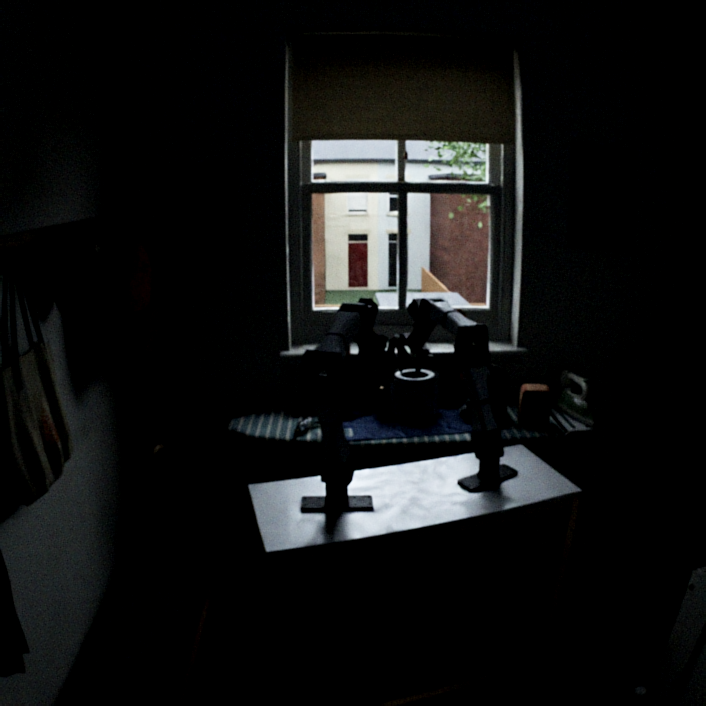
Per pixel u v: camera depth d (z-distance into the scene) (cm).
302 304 236.0
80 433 171.9
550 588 176.6
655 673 147.1
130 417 222.0
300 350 230.2
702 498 209.9
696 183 210.6
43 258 143.6
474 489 168.3
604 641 206.5
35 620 125.2
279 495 166.4
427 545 256.5
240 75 200.3
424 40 203.8
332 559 253.4
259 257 219.1
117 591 170.0
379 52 204.4
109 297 170.1
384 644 201.8
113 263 169.8
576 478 252.1
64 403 161.1
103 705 121.0
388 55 204.9
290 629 224.2
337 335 149.3
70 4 141.4
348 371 232.7
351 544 145.6
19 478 117.7
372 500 162.3
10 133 121.3
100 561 177.2
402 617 232.6
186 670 142.0
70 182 162.1
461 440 198.3
